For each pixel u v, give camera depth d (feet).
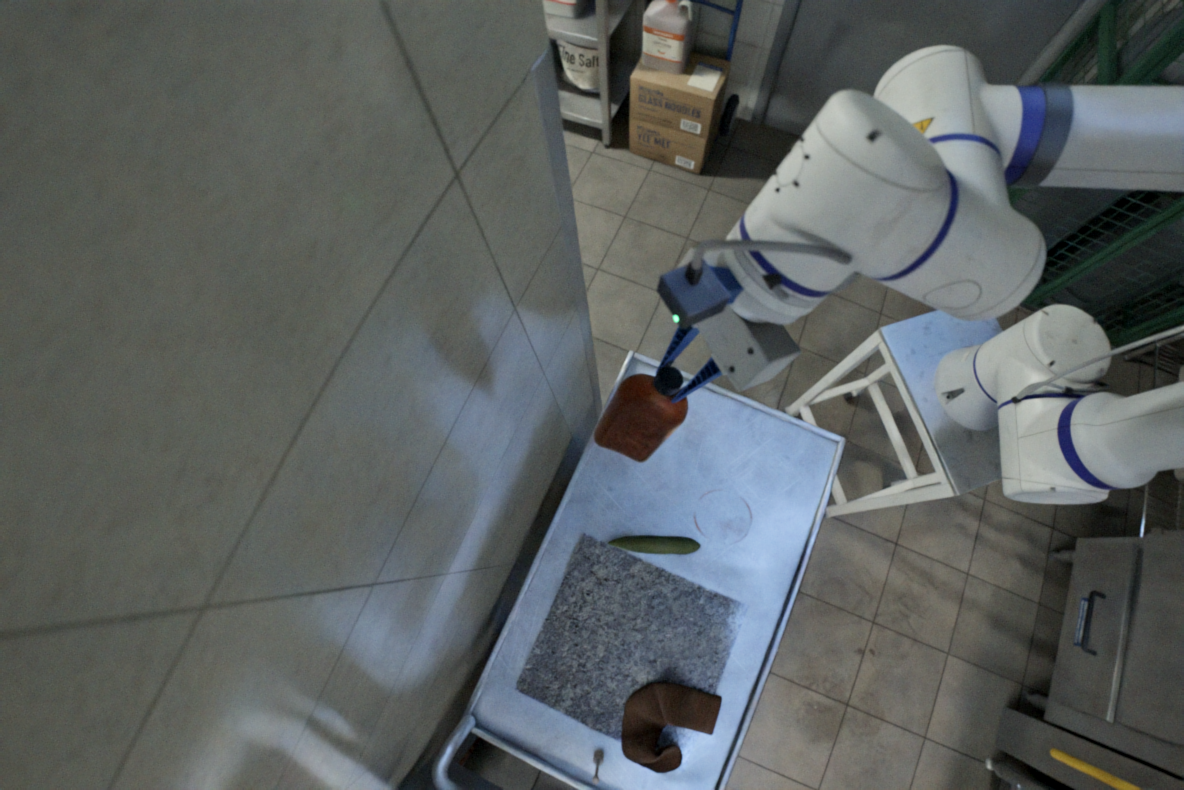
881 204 1.000
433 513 1.656
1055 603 5.294
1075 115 1.154
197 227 0.550
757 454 3.235
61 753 0.599
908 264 1.130
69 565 0.538
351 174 0.753
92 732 0.639
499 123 1.096
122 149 0.442
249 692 0.989
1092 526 5.526
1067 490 2.382
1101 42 4.095
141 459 0.588
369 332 0.968
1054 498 2.583
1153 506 5.547
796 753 5.012
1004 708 4.986
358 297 0.894
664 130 6.774
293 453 0.879
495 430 1.947
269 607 0.963
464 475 1.807
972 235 1.081
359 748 1.782
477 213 1.178
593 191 7.323
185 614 0.747
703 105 6.092
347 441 1.034
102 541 0.570
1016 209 5.221
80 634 0.578
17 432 0.442
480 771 5.107
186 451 0.652
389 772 2.325
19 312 0.411
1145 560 4.058
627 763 2.719
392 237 0.917
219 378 0.665
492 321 1.522
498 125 1.096
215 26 0.473
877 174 0.955
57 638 0.549
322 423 0.931
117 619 0.626
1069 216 5.133
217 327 0.631
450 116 0.923
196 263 0.567
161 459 0.617
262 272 0.668
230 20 0.484
